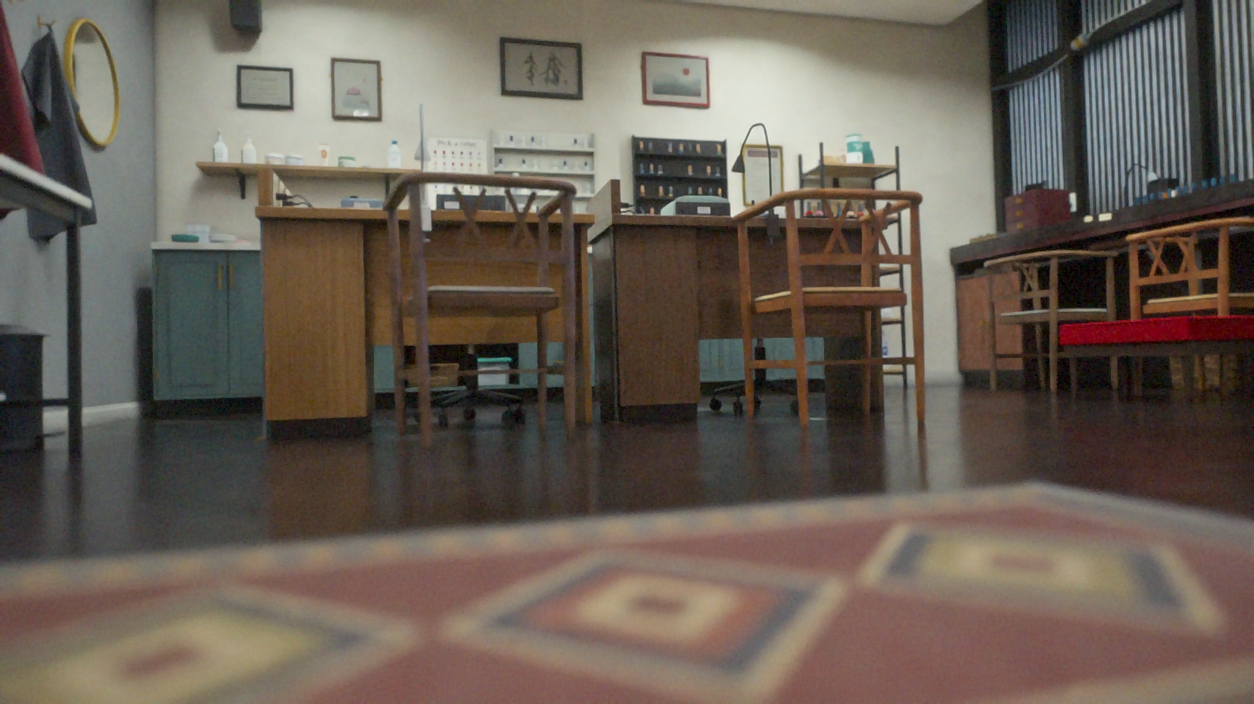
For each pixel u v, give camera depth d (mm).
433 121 4818
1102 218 4400
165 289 4049
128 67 4047
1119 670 526
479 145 4875
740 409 3174
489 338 2801
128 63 4048
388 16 4769
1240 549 831
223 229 4505
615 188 2880
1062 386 4888
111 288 3772
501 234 2823
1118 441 1871
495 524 1083
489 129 4902
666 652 580
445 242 2773
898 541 907
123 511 1265
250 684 540
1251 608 643
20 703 519
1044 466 1494
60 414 3203
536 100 4981
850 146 5222
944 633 604
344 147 4683
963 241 5738
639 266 2894
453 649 597
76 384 2248
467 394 3005
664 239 2921
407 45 4792
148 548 989
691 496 1265
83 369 3447
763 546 900
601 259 3119
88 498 1410
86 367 3478
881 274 5445
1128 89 4777
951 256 5671
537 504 1230
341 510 1222
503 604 707
